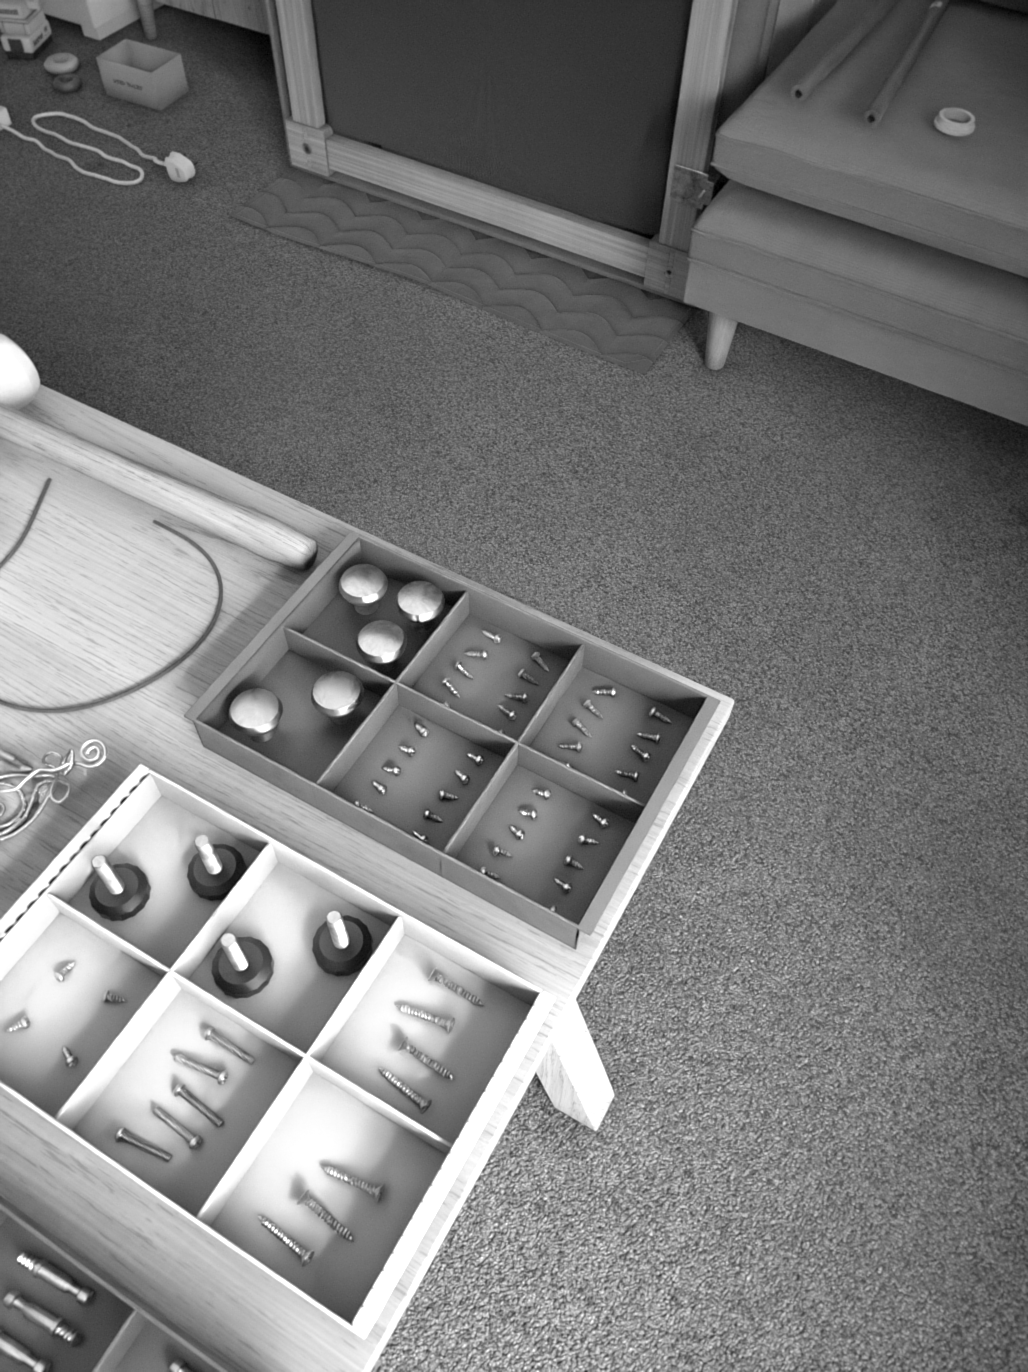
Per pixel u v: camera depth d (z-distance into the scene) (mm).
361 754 597
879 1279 1016
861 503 1622
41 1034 503
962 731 1386
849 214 1452
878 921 1230
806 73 1508
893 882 1259
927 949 1212
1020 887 1260
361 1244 456
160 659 633
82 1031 504
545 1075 1026
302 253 1954
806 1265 1022
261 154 2150
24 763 584
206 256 1941
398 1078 496
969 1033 1157
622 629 1467
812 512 1608
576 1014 962
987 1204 1057
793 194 1470
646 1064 1129
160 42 2424
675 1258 1022
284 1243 452
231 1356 432
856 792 1329
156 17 2497
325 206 2042
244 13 2187
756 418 1727
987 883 1262
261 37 2449
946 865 1274
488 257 1959
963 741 1377
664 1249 1027
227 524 666
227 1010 492
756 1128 1094
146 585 666
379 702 591
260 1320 439
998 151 1389
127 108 2246
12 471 720
